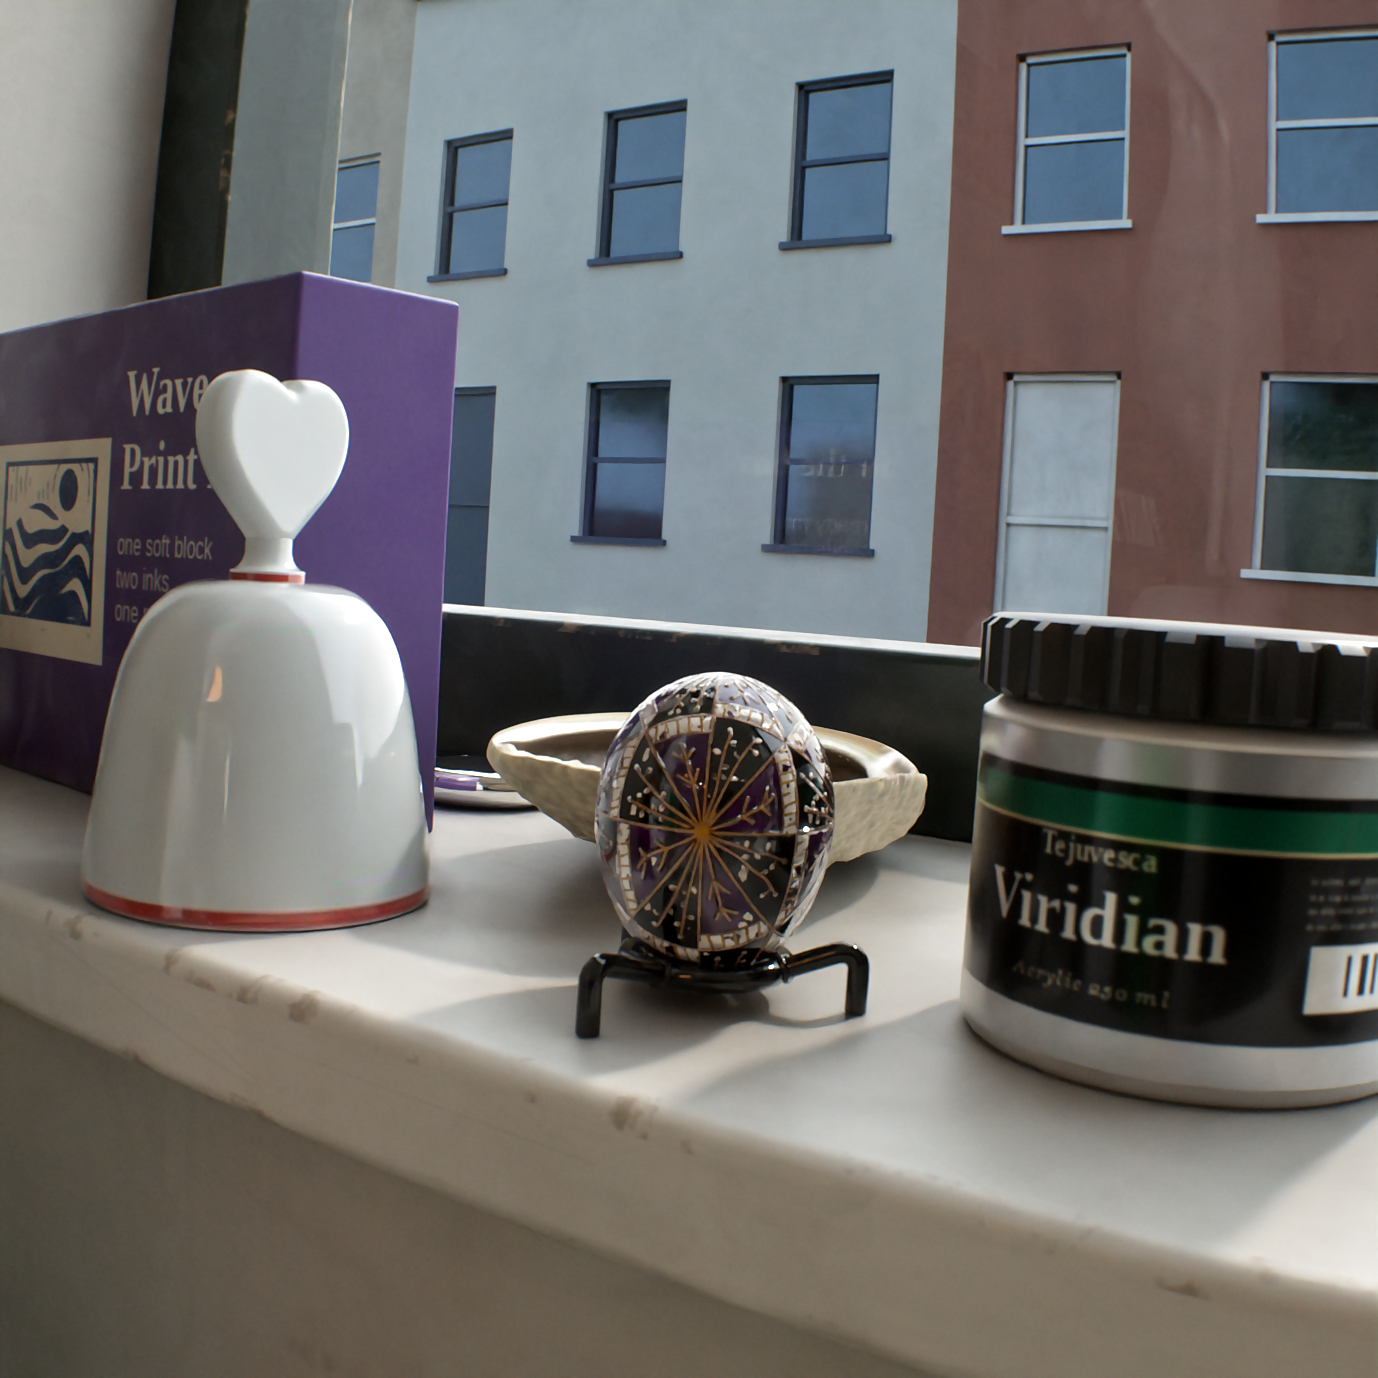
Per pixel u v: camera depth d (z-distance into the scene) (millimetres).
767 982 261
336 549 379
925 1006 272
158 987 278
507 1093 227
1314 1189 188
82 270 650
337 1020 250
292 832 297
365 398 382
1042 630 234
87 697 436
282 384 320
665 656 513
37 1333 367
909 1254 188
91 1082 342
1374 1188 187
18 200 617
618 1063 231
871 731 469
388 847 313
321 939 293
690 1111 212
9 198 613
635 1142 213
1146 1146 204
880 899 364
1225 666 214
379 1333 287
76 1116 347
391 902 313
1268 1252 168
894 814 365
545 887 356
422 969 277
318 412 329
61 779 449
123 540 420
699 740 253
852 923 336
